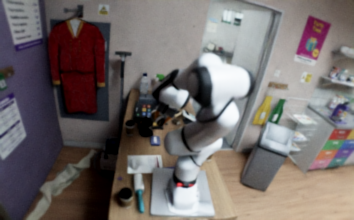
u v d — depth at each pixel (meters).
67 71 1.707
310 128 2.500
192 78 0.508
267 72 2.215
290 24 1.957
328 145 2.268
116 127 2.236
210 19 5.118
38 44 1.460
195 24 1.818
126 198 0.749
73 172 1.735
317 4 1.881
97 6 1.574
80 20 1.484
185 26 1.813
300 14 1.913
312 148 2.422
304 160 2.539
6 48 1.093
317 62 2.268
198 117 0.638
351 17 2.025
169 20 1.760
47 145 1.770
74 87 1.808
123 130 1.344
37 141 1.563
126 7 1.630
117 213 0.767
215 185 1.028
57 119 2.019
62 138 2.182
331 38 2.125
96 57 1.665
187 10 1.739
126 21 1.693
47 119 1.762
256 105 2.427
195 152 0.751
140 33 1.773
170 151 0.724
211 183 1.038
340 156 2.491
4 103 1.113
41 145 1.640
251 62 2.452
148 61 1.924
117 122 2.205
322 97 2.578
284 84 2.323
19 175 1.290
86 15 1.592
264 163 1.983
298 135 2.334
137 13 1.676
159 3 1.665
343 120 2.291
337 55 2.208
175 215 0.802
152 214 0.787
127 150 1.166
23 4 1.204
